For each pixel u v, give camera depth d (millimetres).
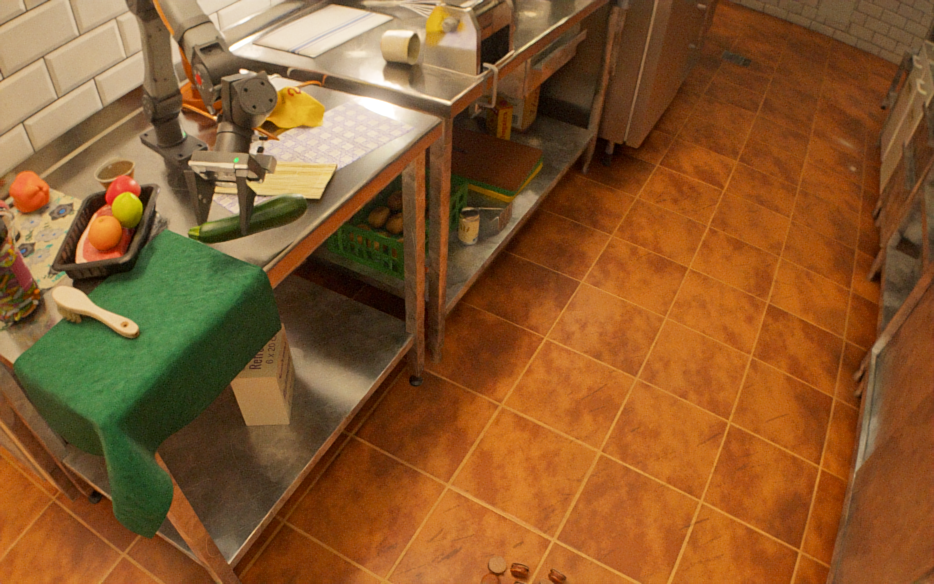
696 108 3099
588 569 1659
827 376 2044
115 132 1281
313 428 1615
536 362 2050
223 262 1004
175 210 1097
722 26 3925
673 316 2180
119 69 1238
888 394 1630
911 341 1587
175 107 1137
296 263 1142
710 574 1647
